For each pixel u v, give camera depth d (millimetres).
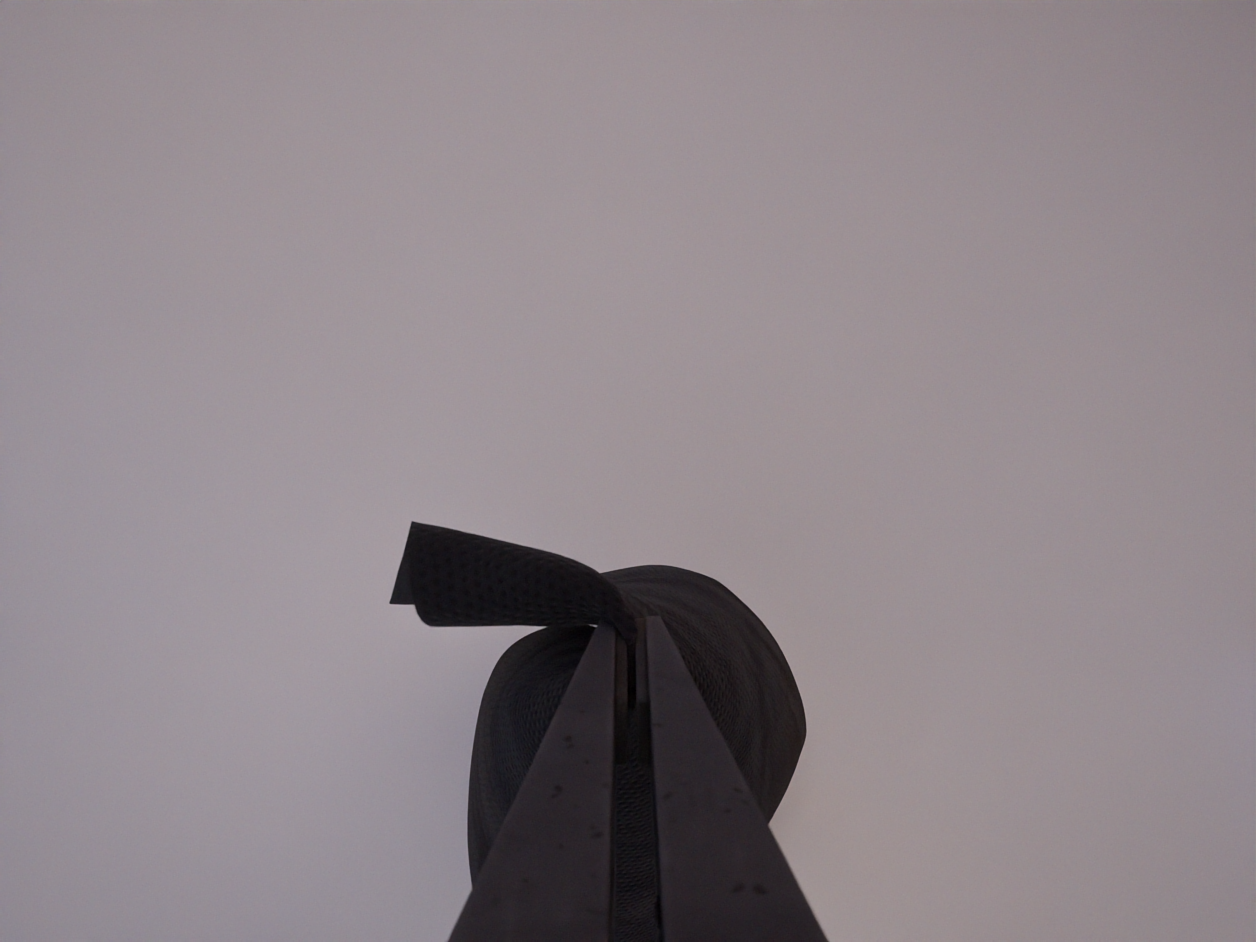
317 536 386
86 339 417
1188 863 356
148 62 487
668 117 497
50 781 340
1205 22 561
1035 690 380
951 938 339
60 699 352
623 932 272
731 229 469
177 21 501
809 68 520
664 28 525
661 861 103
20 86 474
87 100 474
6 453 391
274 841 337
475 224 459
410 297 438
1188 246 486
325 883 332
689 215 471
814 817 354
